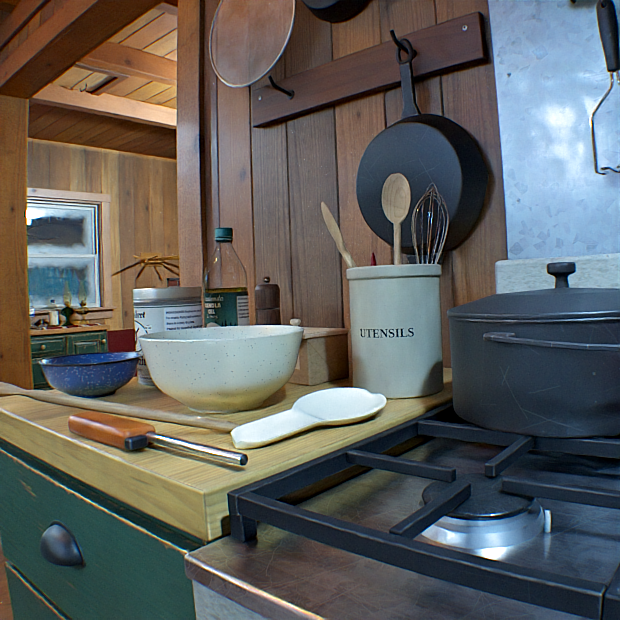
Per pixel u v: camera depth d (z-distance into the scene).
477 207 0.923
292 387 0.860
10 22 2.372
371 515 0.451
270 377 0.679
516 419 0.526
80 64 3.146
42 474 0.630
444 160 0.907
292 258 1.230
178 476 0.448
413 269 0.734
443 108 0.990
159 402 0.766
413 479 0.534
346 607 0.312
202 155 1.417
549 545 0.372
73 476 0.569
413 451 0.628
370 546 0.326
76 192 4.968
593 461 0.543
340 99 1.110
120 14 1.909
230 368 0.645
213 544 0.402
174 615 0.454
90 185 5.107
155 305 0.910
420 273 0.738
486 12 0.924
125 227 5.406
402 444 0.638
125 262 5.396
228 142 1.362
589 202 0.825
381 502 0.479
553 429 0.505
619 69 0.731
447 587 0.328
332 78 1.118
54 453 0.597
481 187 0.914
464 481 0.412
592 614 0.241
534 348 0.513
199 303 0.965
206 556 0.382
